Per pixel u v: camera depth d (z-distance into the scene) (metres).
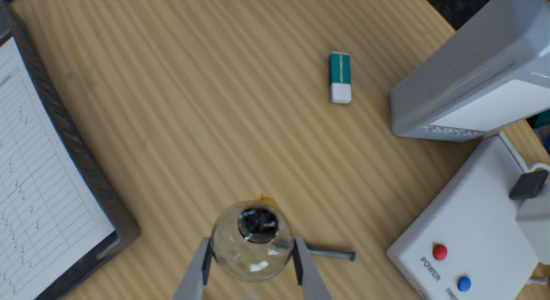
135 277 0.270
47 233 0.262
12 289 0.242
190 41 0.330
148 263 0.275
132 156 0.296
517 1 0.140
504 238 0.278
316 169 0.312
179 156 0.301
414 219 0.309
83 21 0.325
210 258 0.161
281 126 0.318
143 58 0.321
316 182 0.309
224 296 0.275
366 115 0.330
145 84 0.314
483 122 0.254
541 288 0.304
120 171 0.292
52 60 0.310
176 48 0.327
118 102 0.307
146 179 0.293
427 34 0.366
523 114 0.223
